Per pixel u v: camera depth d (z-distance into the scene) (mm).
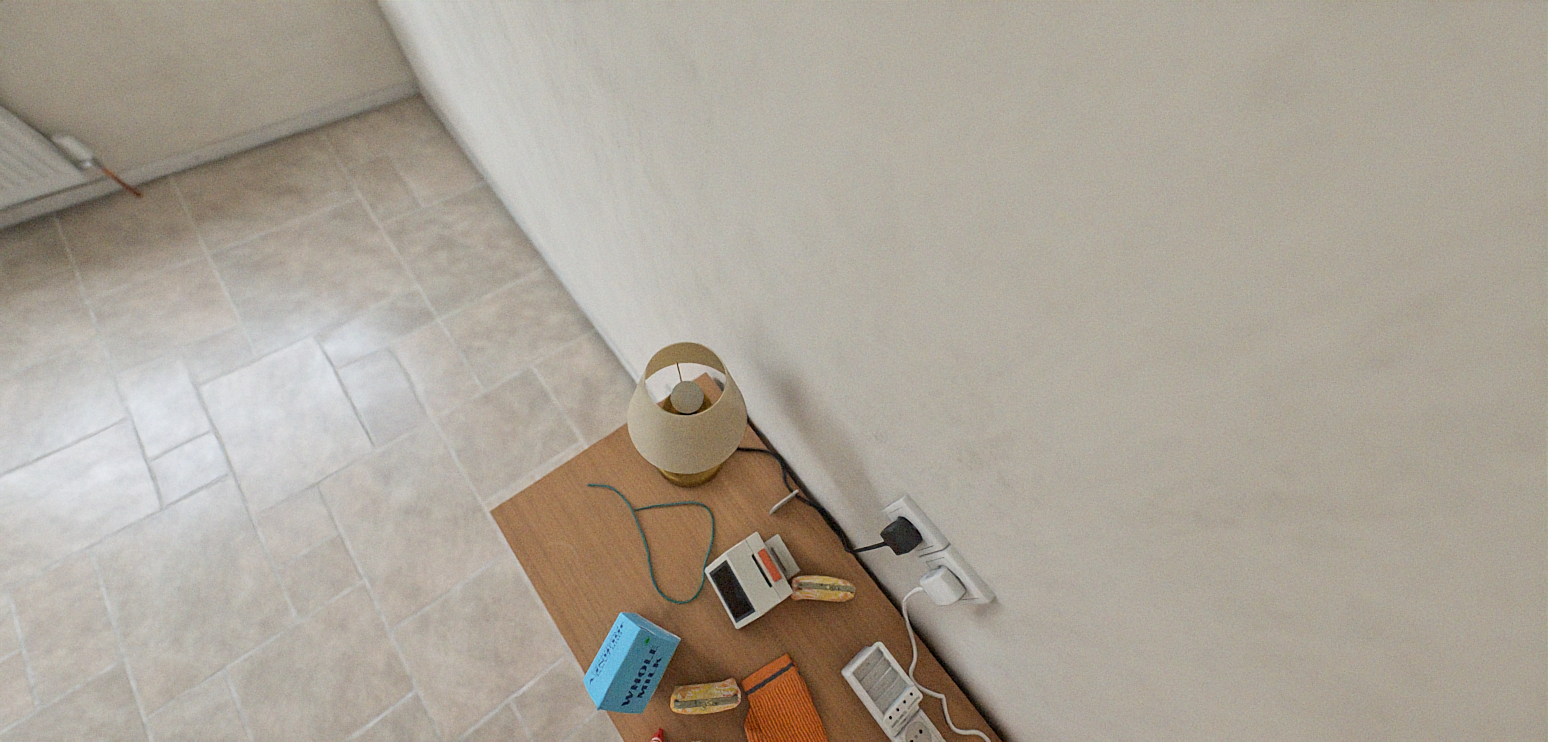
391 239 1874
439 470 1548
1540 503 191
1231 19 188
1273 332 229
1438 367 193
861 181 385
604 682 542
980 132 289
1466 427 196
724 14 406
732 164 518
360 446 1549
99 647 1268
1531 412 181
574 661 1380
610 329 1671
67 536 1359
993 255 326
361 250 1839
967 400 424
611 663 557
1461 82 156
